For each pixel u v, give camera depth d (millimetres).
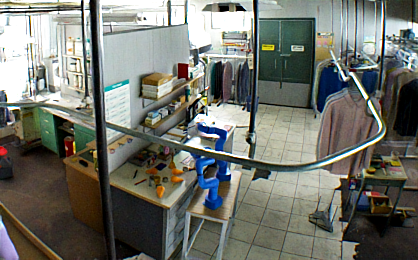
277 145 4043
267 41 6108
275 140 4233
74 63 4370
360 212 1728
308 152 3608
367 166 1511
